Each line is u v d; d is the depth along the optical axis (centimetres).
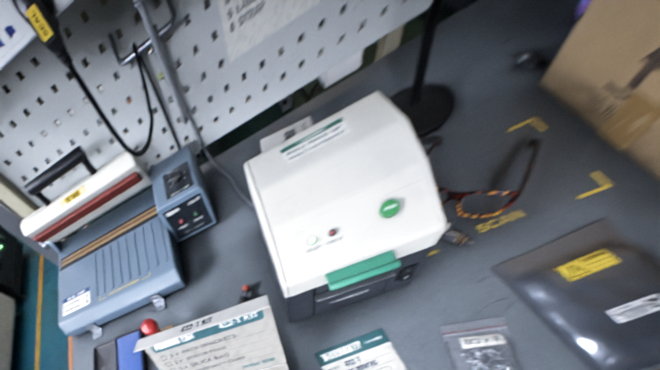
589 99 36.6
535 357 33.1
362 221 32.0
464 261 38.9
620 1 31.5
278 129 60.1
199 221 57.2
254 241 54.3
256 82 53.4
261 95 55.5
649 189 33.3
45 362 200.5
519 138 40.5
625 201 33.8
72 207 56.8
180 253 61.4
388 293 41.7
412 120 46.2
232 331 37.3
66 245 71.1
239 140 74.0
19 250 240.8
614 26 32.5
